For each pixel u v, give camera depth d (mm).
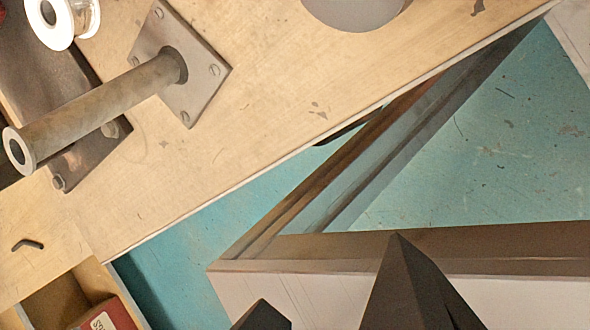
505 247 293
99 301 2426
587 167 1026
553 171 1070
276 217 490
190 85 439
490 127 1132
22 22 605
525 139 1090
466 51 284
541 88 1042
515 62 1062
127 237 601
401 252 113
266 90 390
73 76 559
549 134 1056
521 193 1127
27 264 1096
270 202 1674
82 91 555
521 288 265
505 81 1085
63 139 372
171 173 505
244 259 439
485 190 1179
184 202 503
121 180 574
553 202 1087
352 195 512
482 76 677
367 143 547
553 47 1008
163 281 2281
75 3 501
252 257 435
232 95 416
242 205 1773
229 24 397
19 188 1006
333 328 366
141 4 463
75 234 887
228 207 1828
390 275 107
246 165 428
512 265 274
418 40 299
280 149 397
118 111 401
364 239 376
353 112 343
